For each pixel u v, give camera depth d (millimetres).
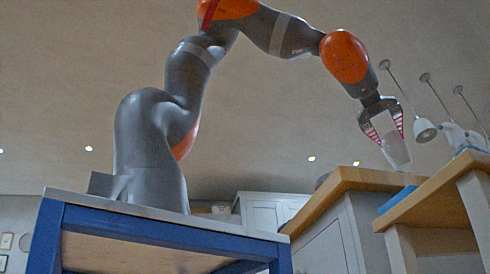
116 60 1856
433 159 2552
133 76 1993
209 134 2581
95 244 474
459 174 252
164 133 620
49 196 324
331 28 1486
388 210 394
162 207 509
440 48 1378
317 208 605
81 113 2351
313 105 2140
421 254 380
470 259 452
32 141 2689
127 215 357
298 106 2171
